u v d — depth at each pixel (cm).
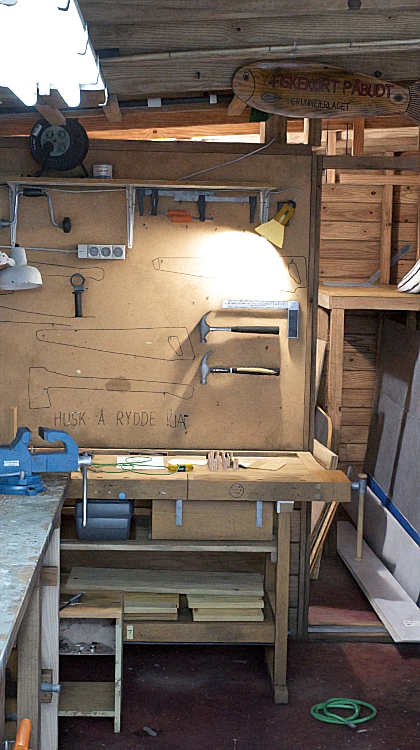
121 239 504.0
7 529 298.3
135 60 326.6
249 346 510.9
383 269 795.9
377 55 396.5
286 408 514.3
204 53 324.8
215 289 507.8
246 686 470.7
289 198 505.0
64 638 447.3
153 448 515.1
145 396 511.4
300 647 517.2
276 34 329.8
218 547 454.1
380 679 481.4
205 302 508.2
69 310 506.3
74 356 508.4
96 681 472.5
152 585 474.9
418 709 451.3
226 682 474.5
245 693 463.4
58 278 504.7
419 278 624.8
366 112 396.1
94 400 510.7
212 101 437.5
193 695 460.2
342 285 743.2
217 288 507.8
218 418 513.6
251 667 491.7
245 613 462.2
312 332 511.9
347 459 818.4
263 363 511.9
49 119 439.5
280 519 452.5
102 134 590.2
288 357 512.1
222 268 507.0
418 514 612.3
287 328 509.9
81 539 455.7
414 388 673.1
